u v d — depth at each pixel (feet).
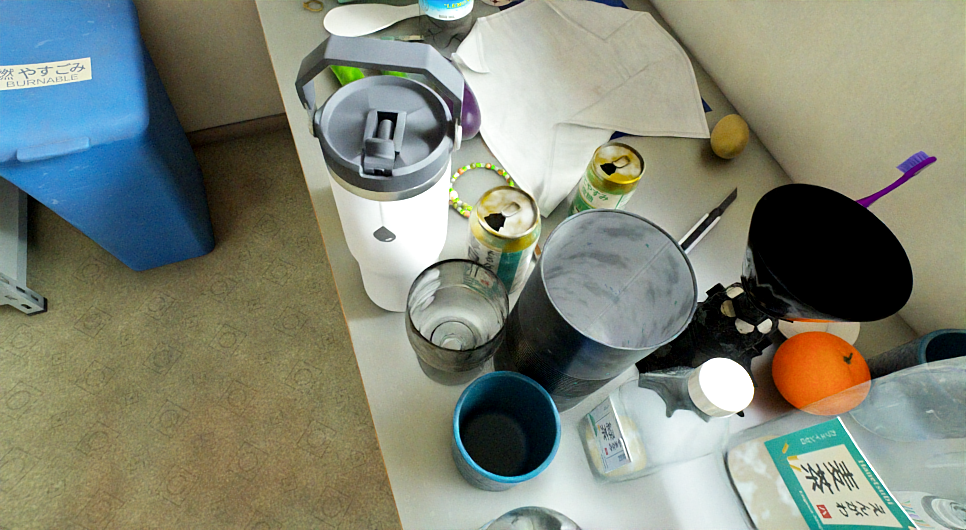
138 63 3.433
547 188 1.973
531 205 1.531
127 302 4.485
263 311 4.517
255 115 5.245
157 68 4.472
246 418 4.089
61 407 4.046
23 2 3.544
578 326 1.718
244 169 5.219
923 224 1.732
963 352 1.516
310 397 4.192
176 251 4.542
